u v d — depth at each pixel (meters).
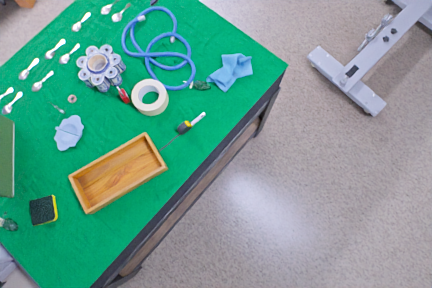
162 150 1.070
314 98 2.060
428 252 1.771
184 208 1.657
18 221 1.009
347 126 2.002
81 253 0.978
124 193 1.007
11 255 0.979
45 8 2.311
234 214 1.857
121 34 1.205
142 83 1.088
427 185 1.883
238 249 1.801
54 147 1.080
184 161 1.058
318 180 1.907
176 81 1.144
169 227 1.631
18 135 1.095
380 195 1.873
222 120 1.098
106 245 0.985
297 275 1.755
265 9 2.265
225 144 1.220
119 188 1.025
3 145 1.012
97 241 0.989
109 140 1.084
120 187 1.025
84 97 1.132
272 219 1.846
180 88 1.116
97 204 0.970
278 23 2.229
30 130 1.099
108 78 1.088
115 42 1.195
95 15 1.233
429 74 2.100
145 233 1.118
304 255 1.785
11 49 2.214
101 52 1.098
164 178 1.043
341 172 1.918
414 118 2.010
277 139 1.985
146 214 1.010
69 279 0.956
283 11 2.258
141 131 1.091
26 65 1.176
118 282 1.364
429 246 1.780
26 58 1.185
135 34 1.203
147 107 1.062
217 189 1.901
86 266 0.967
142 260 1.605
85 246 0.984
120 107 1.118
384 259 1.767
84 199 0.993
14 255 0.978
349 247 1.792
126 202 1.022
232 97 1.122
